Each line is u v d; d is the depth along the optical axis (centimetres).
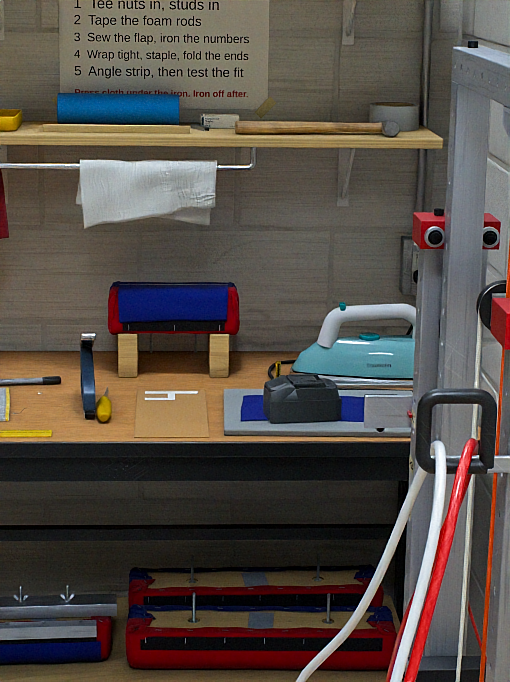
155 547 339.2
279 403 273.9
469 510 116.4
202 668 298.0
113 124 308.0
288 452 269.6
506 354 92.7
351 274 326.7
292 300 327.3
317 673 298.4
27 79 313.0
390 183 322.3
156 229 322.2
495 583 95.6
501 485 93.9
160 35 311.9
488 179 288.3
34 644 296.8
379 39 315.0
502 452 93.7
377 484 338.5
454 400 89.8
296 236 324.0
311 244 324.6
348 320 304.7
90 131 296.3
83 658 299.1
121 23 311.0
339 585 318.4
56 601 301.9
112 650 306.6
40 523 336.4
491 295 111.9
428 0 311.2
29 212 319.7
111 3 309.9
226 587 316.2
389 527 306.2
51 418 279.8
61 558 338.7
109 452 267.8
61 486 334.6
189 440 268.7
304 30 313.8
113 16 310.6
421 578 88.5
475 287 118.8
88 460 271.3
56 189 318.8
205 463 272.7
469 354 120.1
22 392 295.6
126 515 337.1
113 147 317.3
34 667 298.9
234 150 318.9
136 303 303.3
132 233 321.9
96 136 291.7
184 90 315.0
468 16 307.8
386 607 307.4
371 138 294.8
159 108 306.0
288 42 314.1
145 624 298.1
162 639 294.8
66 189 318.9
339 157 319.6
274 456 269.7
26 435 268.9
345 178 314.4
